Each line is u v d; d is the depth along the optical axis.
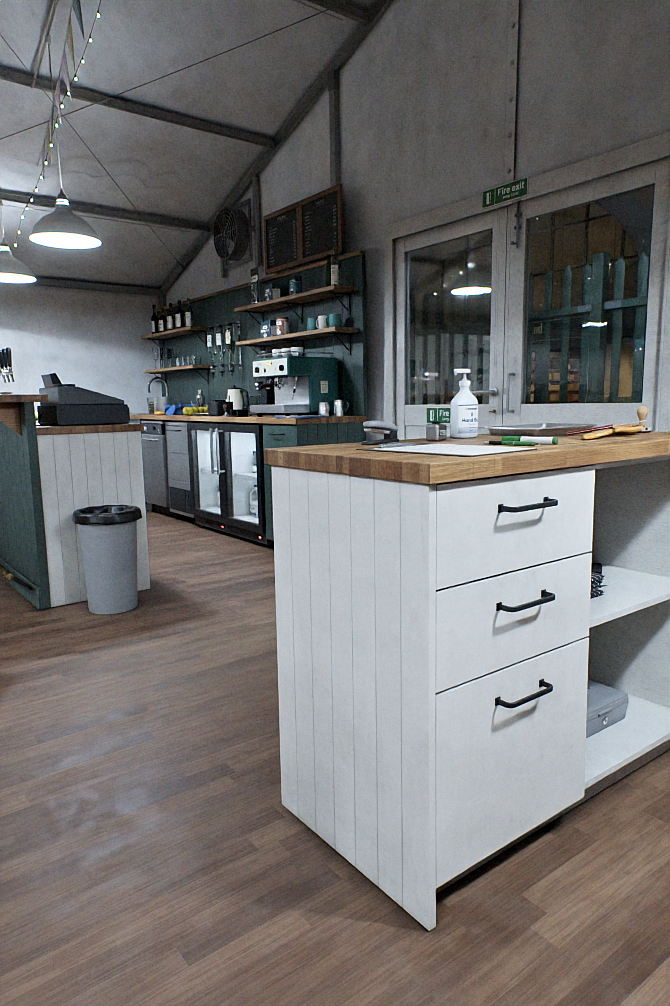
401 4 4.130
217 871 1.527
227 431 5.013
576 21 3.266
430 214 4.047
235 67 4.504
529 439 1.626
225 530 5.266
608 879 1.487
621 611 1.724
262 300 5.455
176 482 5.904
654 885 1.469
